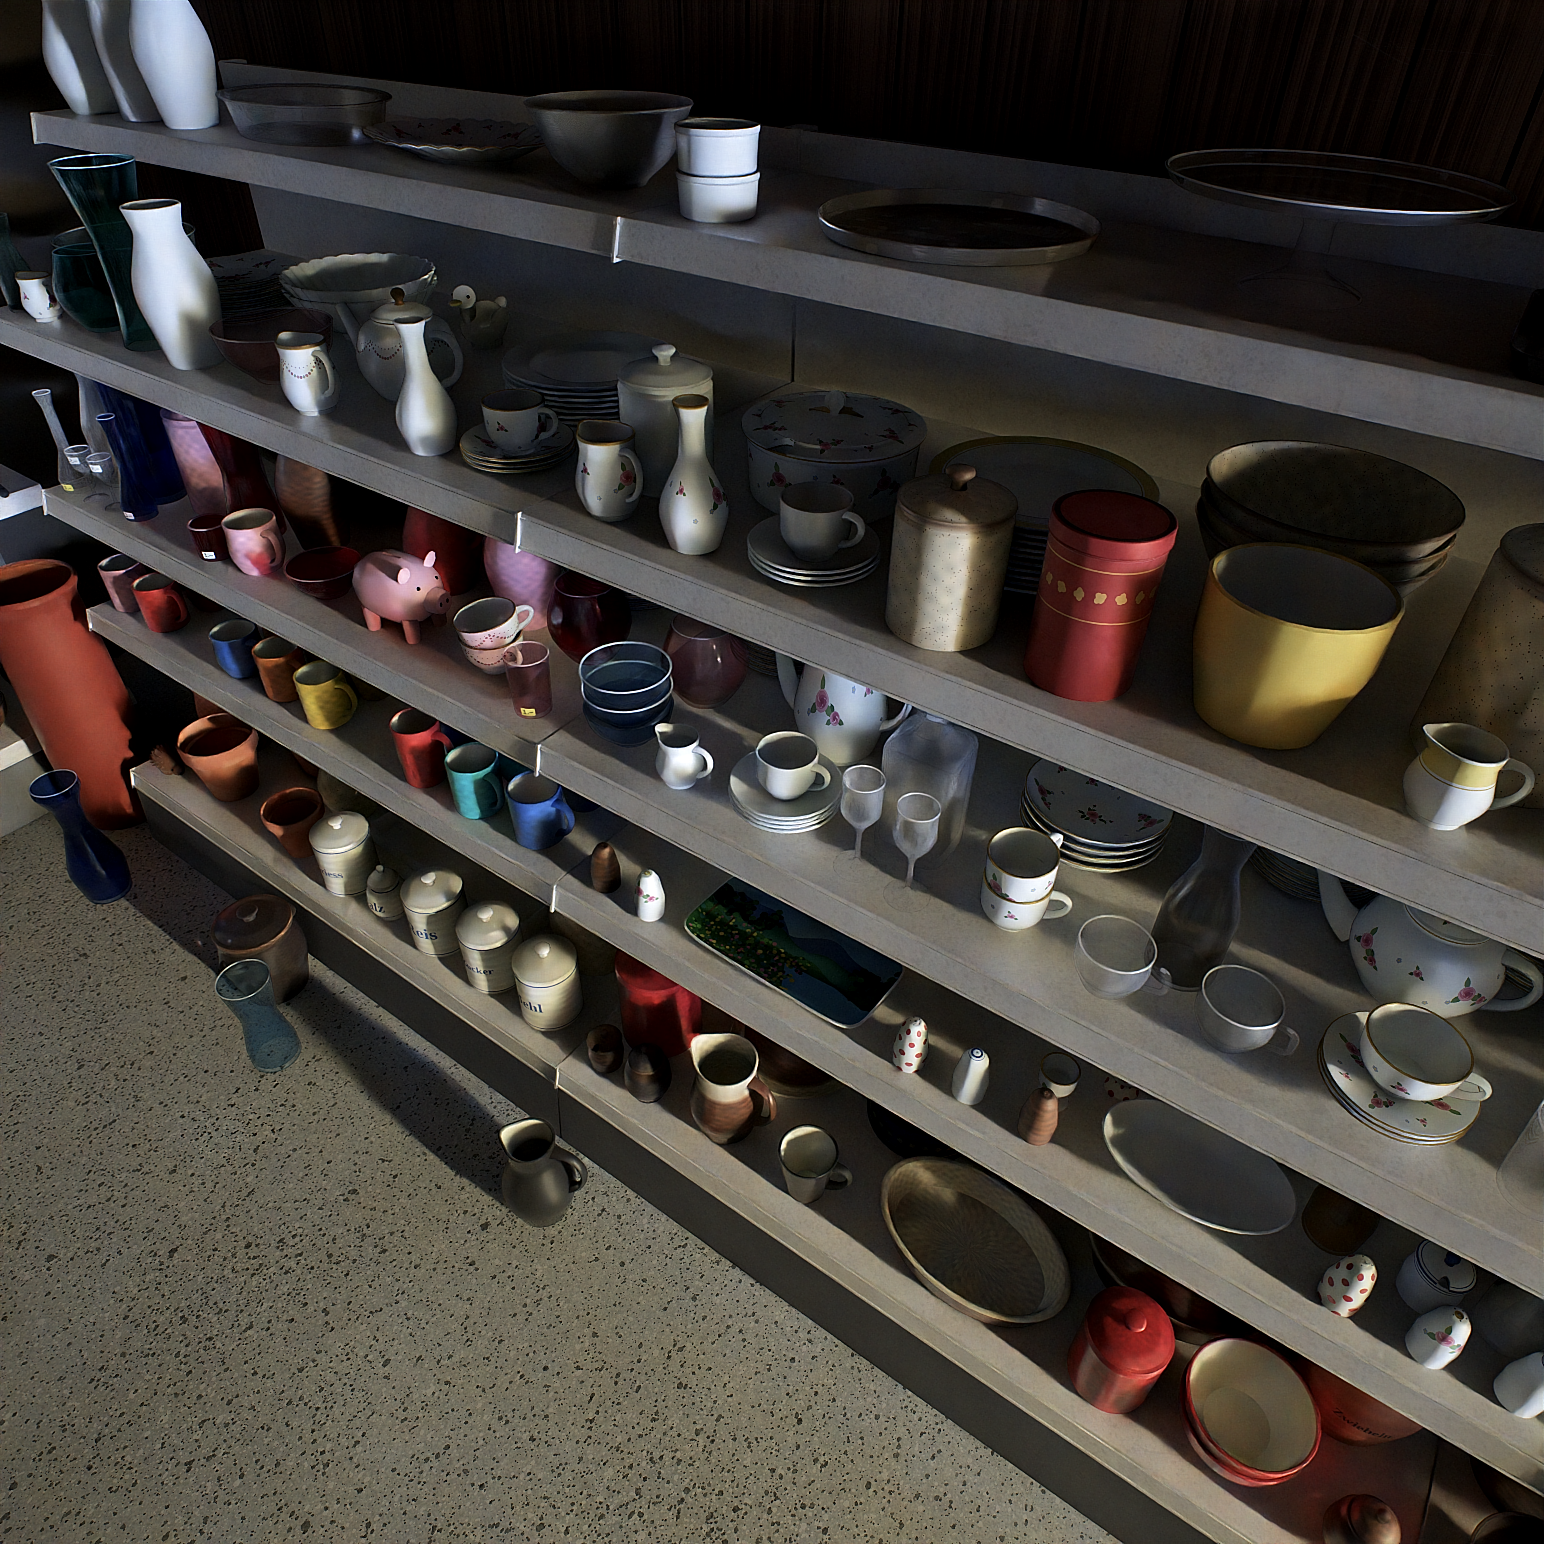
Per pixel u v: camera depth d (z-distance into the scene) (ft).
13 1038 6.594
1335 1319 3.532
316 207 6.518
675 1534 4.625
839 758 4.420
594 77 5.272
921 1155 5.308
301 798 7.032
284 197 6.649
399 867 6.940
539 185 4.219
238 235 7.686
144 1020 6.727
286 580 5.645
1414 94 3.474
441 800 5.536
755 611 3.477
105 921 7.380
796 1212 5.134
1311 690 2.672
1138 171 4.078
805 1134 5.168
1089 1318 4.336
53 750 7.551
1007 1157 4.029
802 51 4.598
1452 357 2.709
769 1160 5.348
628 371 3.863
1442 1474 4.276
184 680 6.534
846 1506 4.722
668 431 3.874
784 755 4.247
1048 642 3.002
